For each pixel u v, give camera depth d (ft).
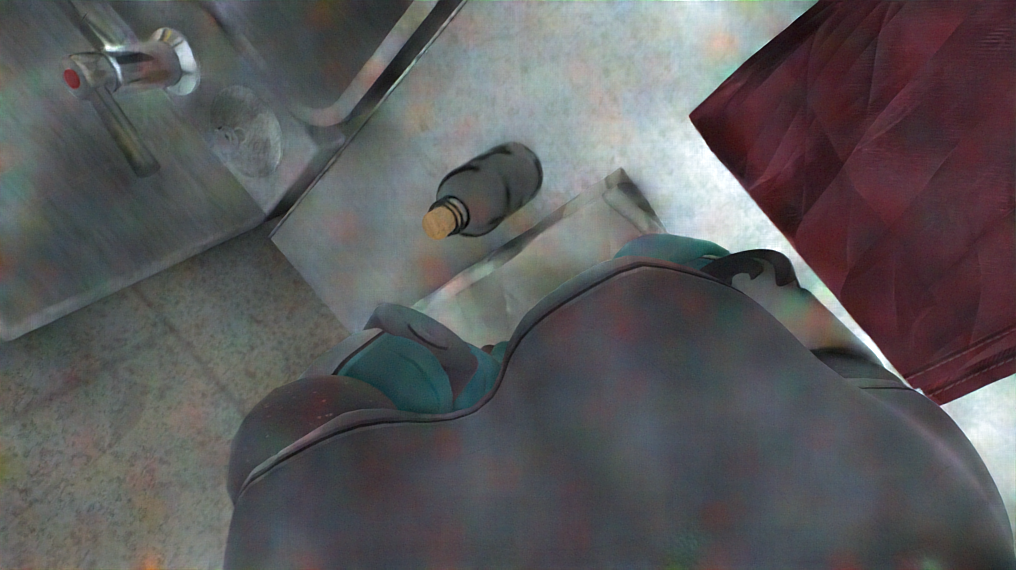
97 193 1.406
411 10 1.274
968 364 1.102
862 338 1.176
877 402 0.228
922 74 0.953
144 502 1.251
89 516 1.181
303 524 0.215
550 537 0.197
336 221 1.603
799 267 1.169
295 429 0.264
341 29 1.738
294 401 0.273
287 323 1.659
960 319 1.076
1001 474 1.175
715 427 0.196
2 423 1.160
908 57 0.947
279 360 1.593
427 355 0.371
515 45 1.215
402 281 1.596
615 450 0.204
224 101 1.558
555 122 1.247
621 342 0.213
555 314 0.238
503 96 1.270
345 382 0.295
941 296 1.073
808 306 0.380
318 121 1.492
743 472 0.191
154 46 1.508
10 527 1.099
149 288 1.459
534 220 1.361
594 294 0.235
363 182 1.513
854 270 1.108
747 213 1.167
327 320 1.748
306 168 1.582
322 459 0.234
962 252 1.035
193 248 1.506
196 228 1.528
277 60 1.515
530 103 1.252
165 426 1.343
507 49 1.225
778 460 0.191
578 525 0.199
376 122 1.424
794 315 0.370
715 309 0.223
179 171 1.571
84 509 1.181
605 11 1.121
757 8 1.022
